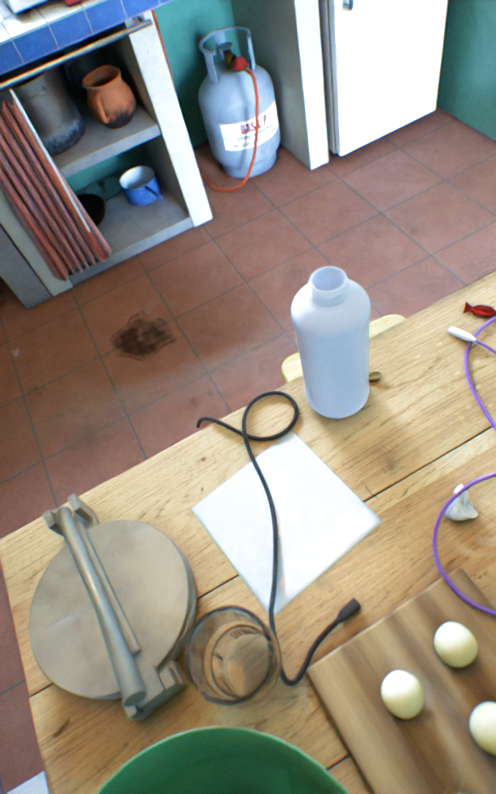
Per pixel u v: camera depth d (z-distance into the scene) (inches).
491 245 70.61
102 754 20.89
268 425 27.79
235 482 26.31
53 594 23.21
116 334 74.61
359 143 84.04
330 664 20.56
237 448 27.38
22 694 50.39
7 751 47.93
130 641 21.08
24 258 75.35
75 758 20.99
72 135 70.42
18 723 49.05
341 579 22.84
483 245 70.88
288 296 72.43
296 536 24.23
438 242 72.73
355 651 20.65
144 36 61.86
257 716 20.61
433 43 77.15
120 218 86.37
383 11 70.12
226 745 17.71
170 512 26.10
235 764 18.47
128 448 63.60
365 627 21.63
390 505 24.22
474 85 80.82
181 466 27.42
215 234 82.66
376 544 23.37
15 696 50.41
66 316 78.65
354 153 87.46
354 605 21.67
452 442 25.34
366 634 20.90
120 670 19.03
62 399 69.84
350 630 21.67
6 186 63.02
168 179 84.15
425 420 26.25
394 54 75.49
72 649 21.76
